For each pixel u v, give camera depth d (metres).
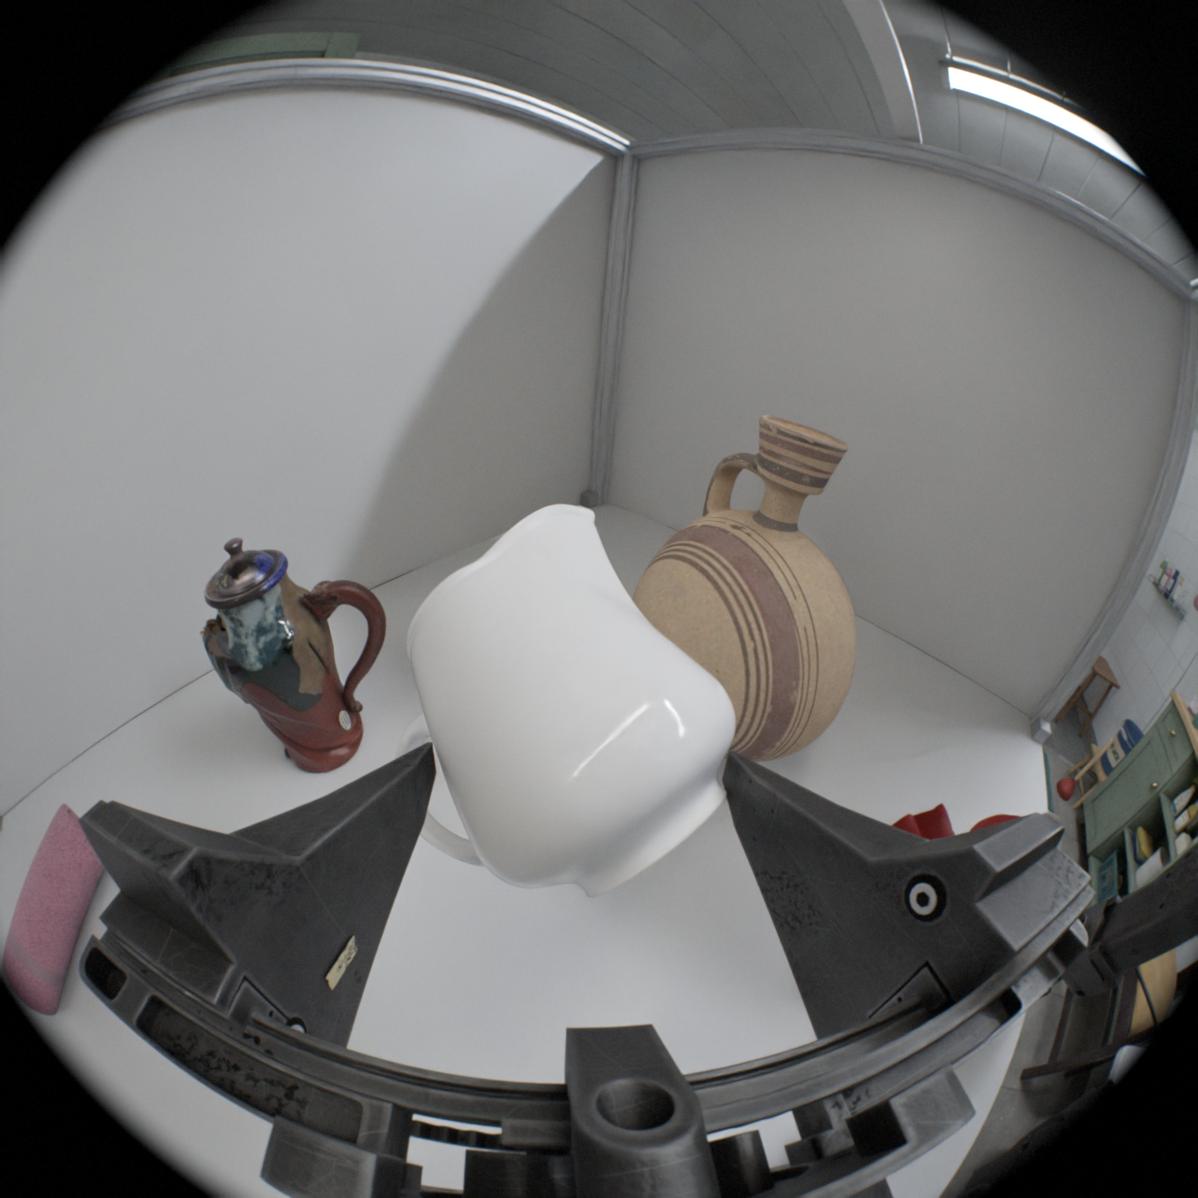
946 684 0.489
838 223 0.344
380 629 0.309
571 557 0.121
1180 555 0.638
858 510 0.548
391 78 0.142
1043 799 0.304
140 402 0.208
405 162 0.264
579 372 0.684
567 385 0.680
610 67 0.438
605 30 0.266
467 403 0.554
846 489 0.547
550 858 0.075
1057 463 0.294
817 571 0.265
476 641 0.097
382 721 0.391
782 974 0.218
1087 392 0.214
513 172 0.365
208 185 0.119
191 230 0.143
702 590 0.285
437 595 0.110
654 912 0.267
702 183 0.420
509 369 0.576
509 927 0.250
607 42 0.318
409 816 0.083
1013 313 0.248
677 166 0.420
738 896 0.277
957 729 0.417
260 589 0.229
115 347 0.150
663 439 0.729
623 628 0.102
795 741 0.284
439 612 0.107
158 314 0.174
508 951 0.234
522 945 0.239
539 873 0.078
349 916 0.055
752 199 0.395
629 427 0.766
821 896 0.062
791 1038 0.173
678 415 0.686
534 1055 0.170
